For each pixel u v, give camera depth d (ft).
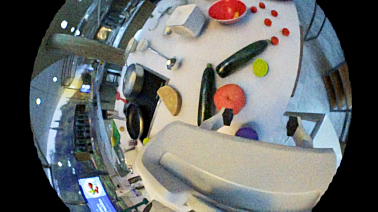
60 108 3.562
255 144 0.202
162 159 0.263
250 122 0.813
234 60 0.779
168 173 0.211
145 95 1.691
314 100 1.691
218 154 0.221
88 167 2.812
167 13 1.660
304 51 1.804
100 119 5.571
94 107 7.733
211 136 0.275
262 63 0.670
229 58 0.806
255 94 0.801
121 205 2.234
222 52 0.990
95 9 4.497
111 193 2.534
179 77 1.293
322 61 1.133
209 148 0.244
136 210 1.322
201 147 0.255
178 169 0.224
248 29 0.811
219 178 0.175
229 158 0.201
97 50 3.111
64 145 2.202
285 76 0.628
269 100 0.724
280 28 0.582
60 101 3.942
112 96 9.711
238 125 0.873
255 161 0.167
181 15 1.016
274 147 0.169
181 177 0.202
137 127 1.787
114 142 2.686
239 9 0.744
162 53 1.540
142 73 1.702
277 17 0.565
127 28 4.182
